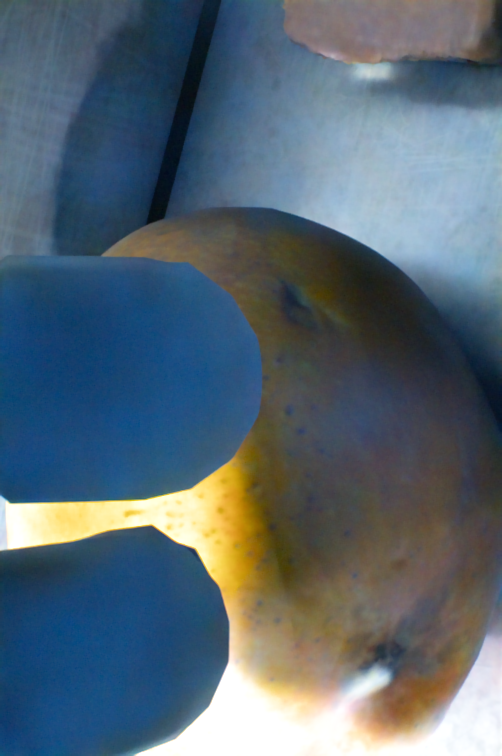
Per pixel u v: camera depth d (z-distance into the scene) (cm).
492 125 27.7
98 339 8.5
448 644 21.0
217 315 9.0
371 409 19.4
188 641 10.1
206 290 9.1
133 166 33.3
